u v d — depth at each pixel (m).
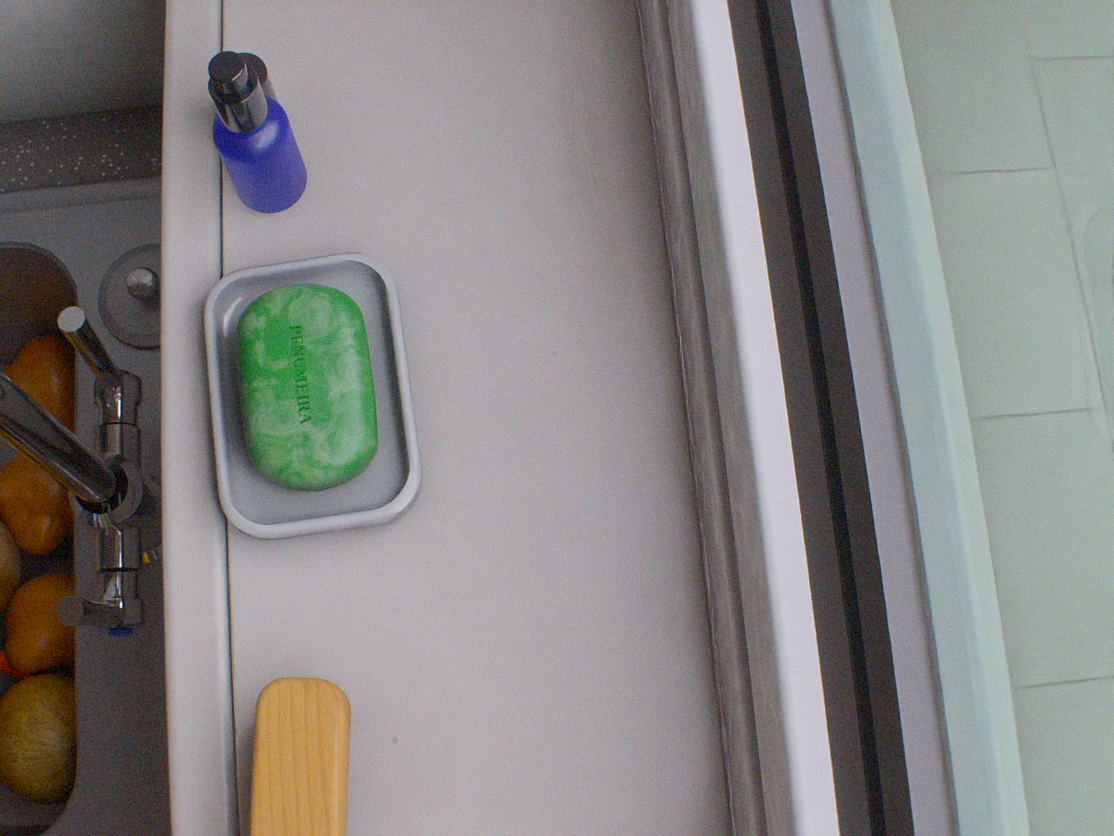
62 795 0.890
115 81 0.858
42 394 0.958
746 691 0.521
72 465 0.663
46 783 0.878
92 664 0.790
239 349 0.584
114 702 0.784
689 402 0.603
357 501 0.592
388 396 0.605
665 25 0.597
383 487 0.594
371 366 0.592
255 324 0.582
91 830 0.765
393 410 0.603
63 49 0.816
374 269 0.609
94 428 0.829
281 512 0.591
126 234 0.863
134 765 0.775
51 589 0.918
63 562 0.992
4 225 0.865
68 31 0.798
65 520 0.951
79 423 0.830
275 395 0.573
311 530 0.581
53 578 0.928
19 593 0.930
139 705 0.784
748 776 0.514
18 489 0.939
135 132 0.885
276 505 0.592
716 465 0.545
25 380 0.959
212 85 0.549
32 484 0.938
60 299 0.935
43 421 0.616
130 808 0.768
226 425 0.597
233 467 0.594
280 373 0.576
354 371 0.581
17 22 0.782
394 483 0.594
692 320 0.570
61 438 0.640
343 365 0.580
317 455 0.568
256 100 0.554
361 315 0.595
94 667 0.790
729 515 0.539
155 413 0.831
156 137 0.884
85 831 0.764
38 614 0.914
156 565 0.806
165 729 0.780
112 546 0.744
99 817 0.767
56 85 0.854
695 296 0.564
